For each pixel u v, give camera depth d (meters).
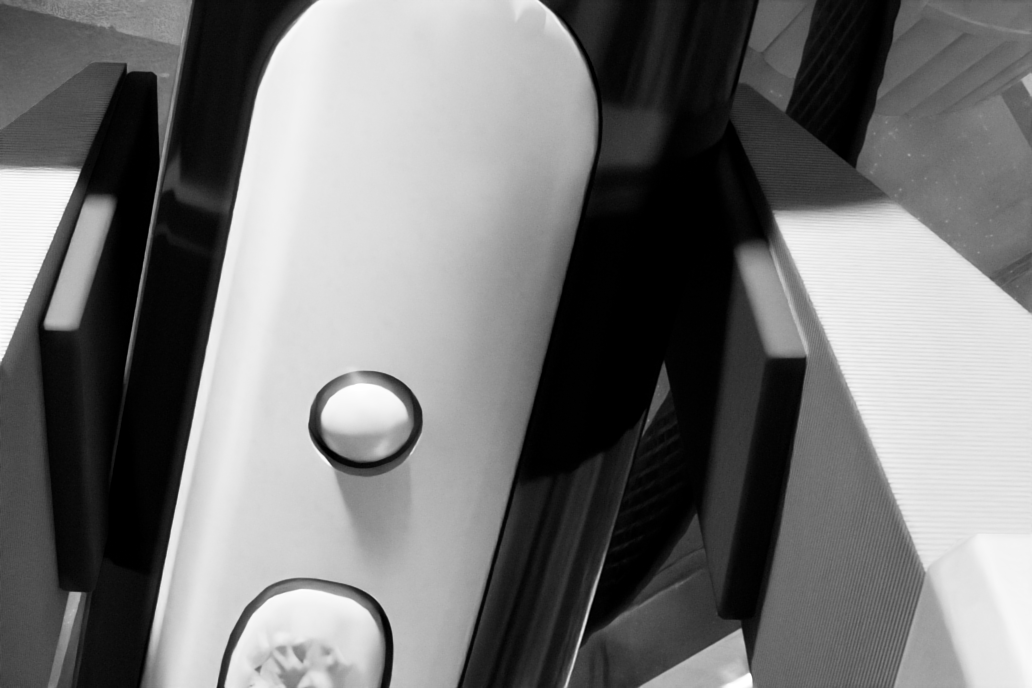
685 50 0.089
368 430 0.091
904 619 0.065
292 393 0.092
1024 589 0.056
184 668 0.099
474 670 0.099
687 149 0.092
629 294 0.094
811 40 0.128
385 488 0.093
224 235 0.091
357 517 0.093
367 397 0.091
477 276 0.089
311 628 0.095
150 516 0.097
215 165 0.090
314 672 0.096
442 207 0.087
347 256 0.089
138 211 0.107
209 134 0.090
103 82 0.110
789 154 0.099
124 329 0.103
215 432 0.094
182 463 0.097
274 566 0.095
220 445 0.094
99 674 0.102
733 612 0.092
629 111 0.088
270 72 0.088
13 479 0.082
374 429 0.091
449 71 0.085
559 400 0.094
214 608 0.097
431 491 0.093
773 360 0.083
